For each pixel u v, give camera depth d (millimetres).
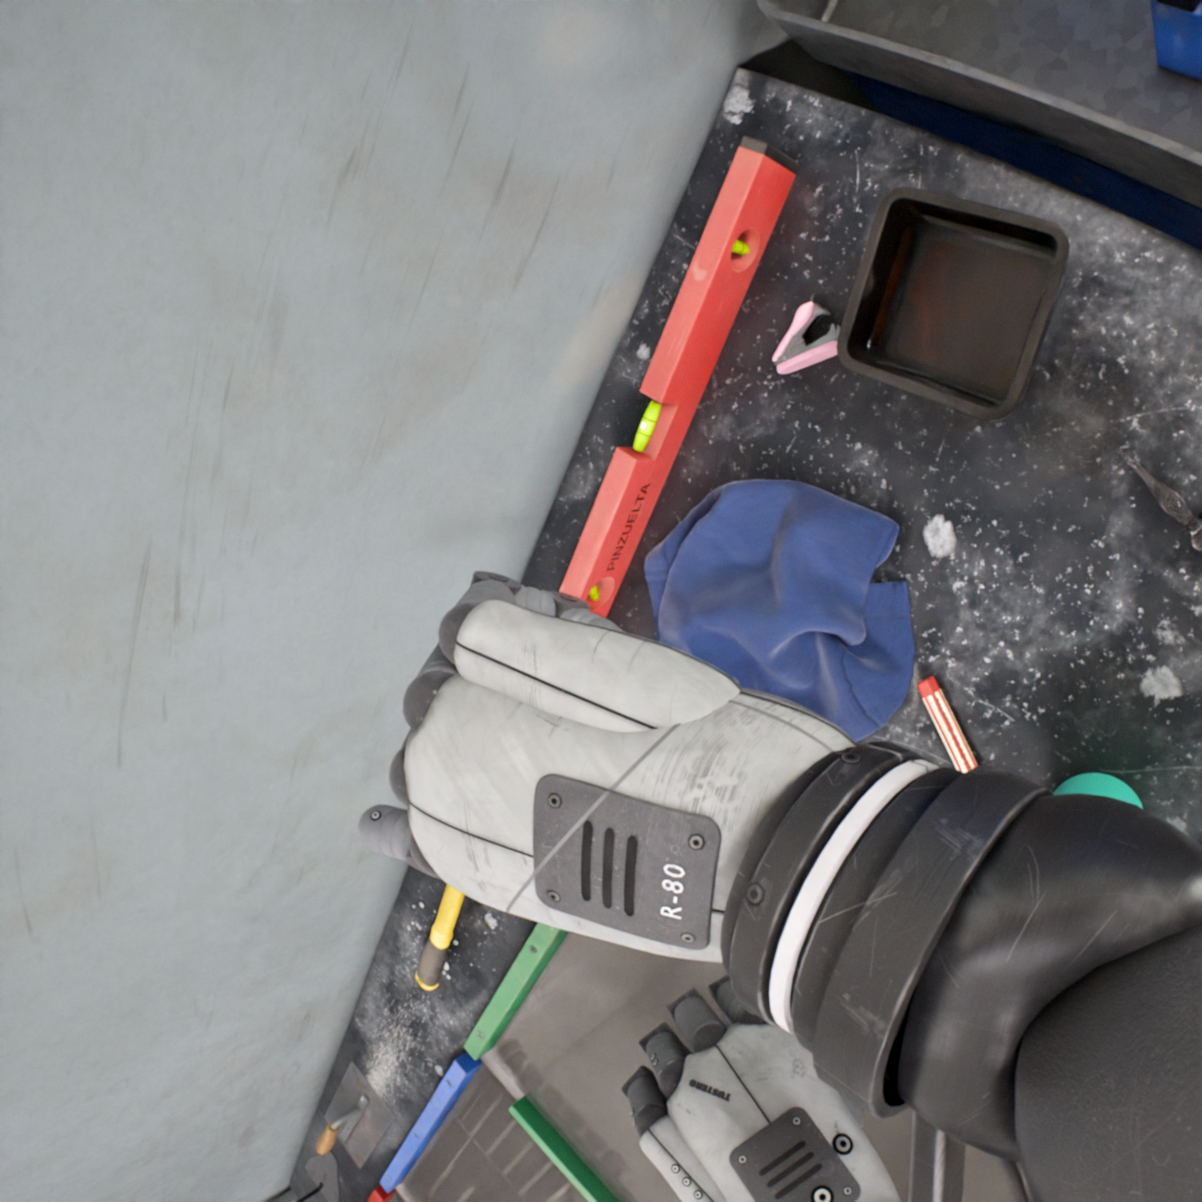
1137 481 433
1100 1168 82
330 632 639
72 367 367
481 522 694
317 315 457
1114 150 398
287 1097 1235
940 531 520
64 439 387
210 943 780
